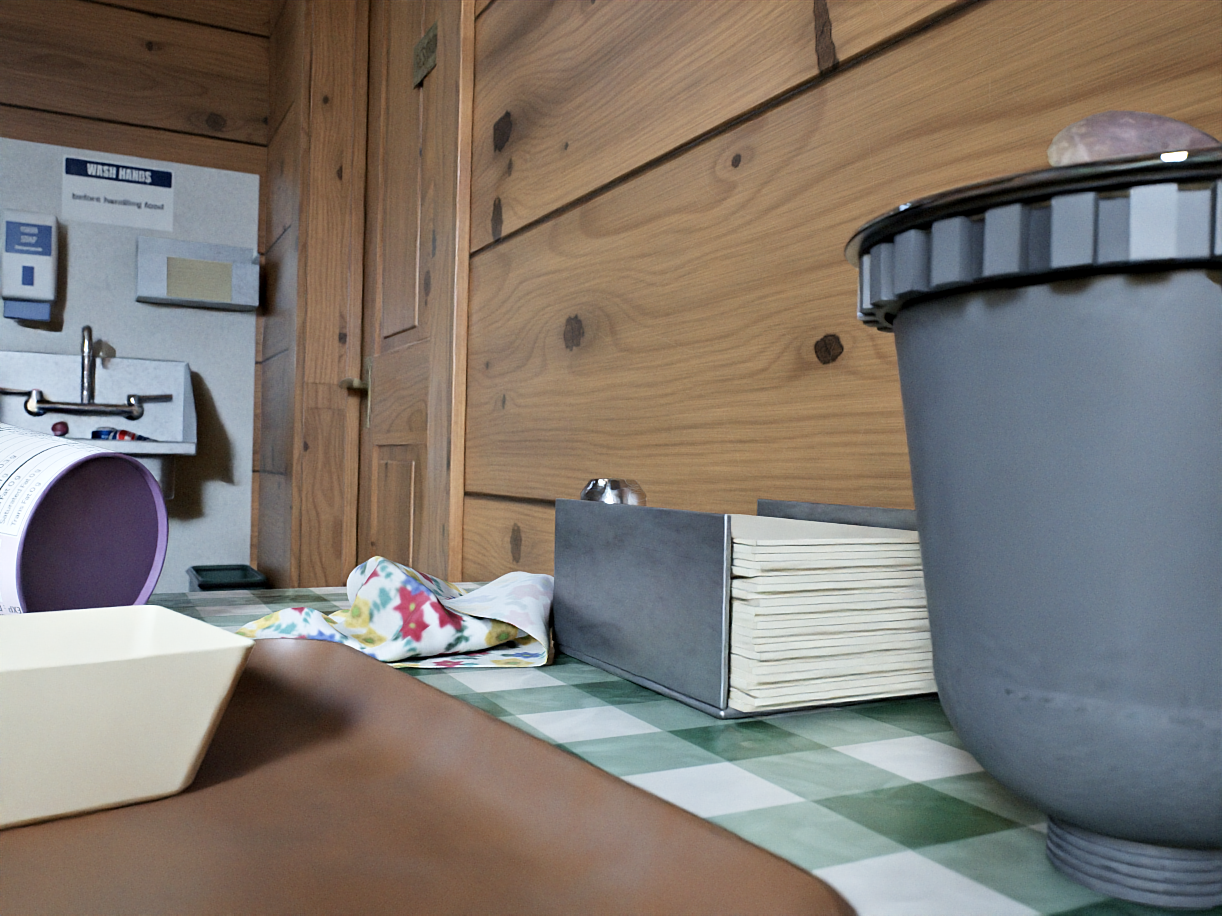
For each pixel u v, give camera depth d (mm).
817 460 611
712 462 713
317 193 2079
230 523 2540
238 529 2549
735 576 377
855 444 581
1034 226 191
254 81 2572
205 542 2513
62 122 2375
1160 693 190
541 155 999
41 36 2354
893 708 391
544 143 993
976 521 213
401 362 1848
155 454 2117
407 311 1838
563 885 209
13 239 2229
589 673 443
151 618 318
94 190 2393
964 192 195
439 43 1246
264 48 2583
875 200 571
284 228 2329
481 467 1130
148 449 2108
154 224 2454
